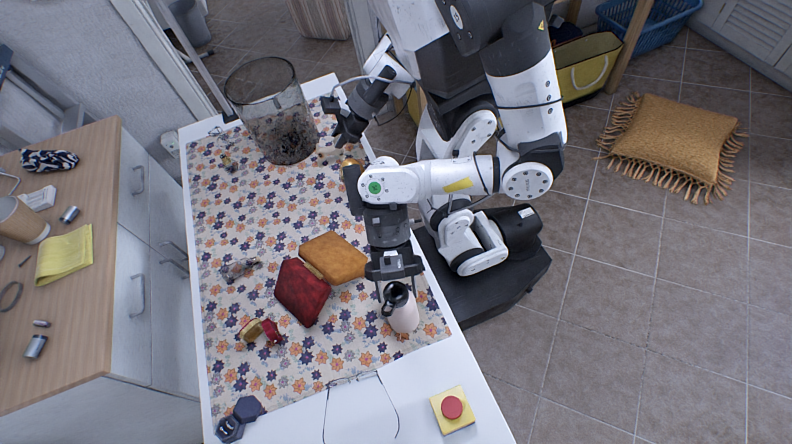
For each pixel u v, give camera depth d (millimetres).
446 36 611
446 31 589
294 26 3068
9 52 1438
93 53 1611
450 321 884
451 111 866
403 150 2197
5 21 1435
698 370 1413
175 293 1268
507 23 465
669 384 1403
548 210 1856
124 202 1185
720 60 2208
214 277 1039
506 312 1627
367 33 1949
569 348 1517
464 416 730
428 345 862
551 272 1691
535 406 1428
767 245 1616
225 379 888
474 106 845
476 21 448
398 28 601
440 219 1134
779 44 1944
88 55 1610
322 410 823
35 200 1133
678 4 2265
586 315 1573
